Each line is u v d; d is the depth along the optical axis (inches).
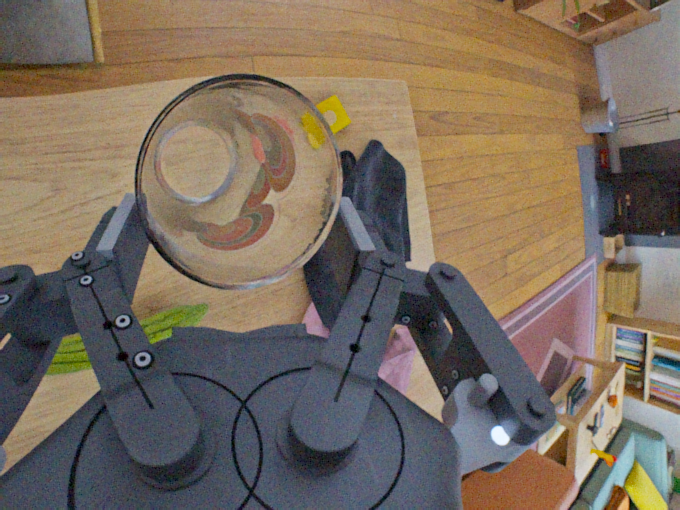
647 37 93.55
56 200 11.27
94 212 12.05
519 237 76.48
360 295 3.23
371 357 2.65
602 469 89.82
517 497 54.41
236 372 2.58
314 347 2.93
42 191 10.98
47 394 11.12
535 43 82.67
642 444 99.27
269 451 2.10
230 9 42.18
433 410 21.76
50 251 11.21
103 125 12.03
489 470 2.91
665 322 103.95
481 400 2.84
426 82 60.32
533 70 81.20
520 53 77.97
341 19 51.03
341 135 17.55
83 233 11.85
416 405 2.65
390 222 18.77
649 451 97.87
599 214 105.89
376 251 4.22
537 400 2.62
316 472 2.00
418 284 4.14
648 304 109.13
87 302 2.51
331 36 50.26
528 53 80.22
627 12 81.67
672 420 107.93
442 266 4.09
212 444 2.02
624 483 93.99
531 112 79.67
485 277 70.00
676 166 93.83
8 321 2.45
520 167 76.35
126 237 3.78
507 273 74.29
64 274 2.92
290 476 1.98
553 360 90.34
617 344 114.99
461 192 65.29
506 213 73.36
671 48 89.64
